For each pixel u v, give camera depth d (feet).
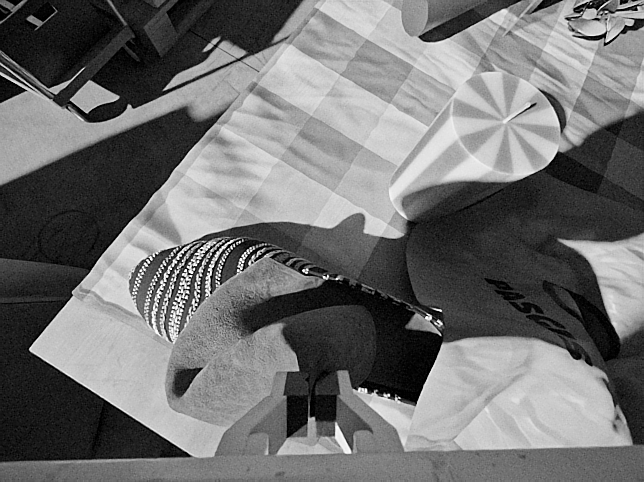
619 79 0.940
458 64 0.882
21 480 0.173
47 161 3.459
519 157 0.434
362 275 0.701
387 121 0.810
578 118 0.884
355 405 0.284
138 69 3.868
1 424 1.860
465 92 0.451
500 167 0.427
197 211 0.692
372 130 0.798
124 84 3.796
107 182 3.479
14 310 1.876
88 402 2.633
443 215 0.658
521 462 0.193
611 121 0.896
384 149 0.788
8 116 3.532
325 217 0.725
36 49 2.878
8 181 3.358
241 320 0.515
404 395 0.565
